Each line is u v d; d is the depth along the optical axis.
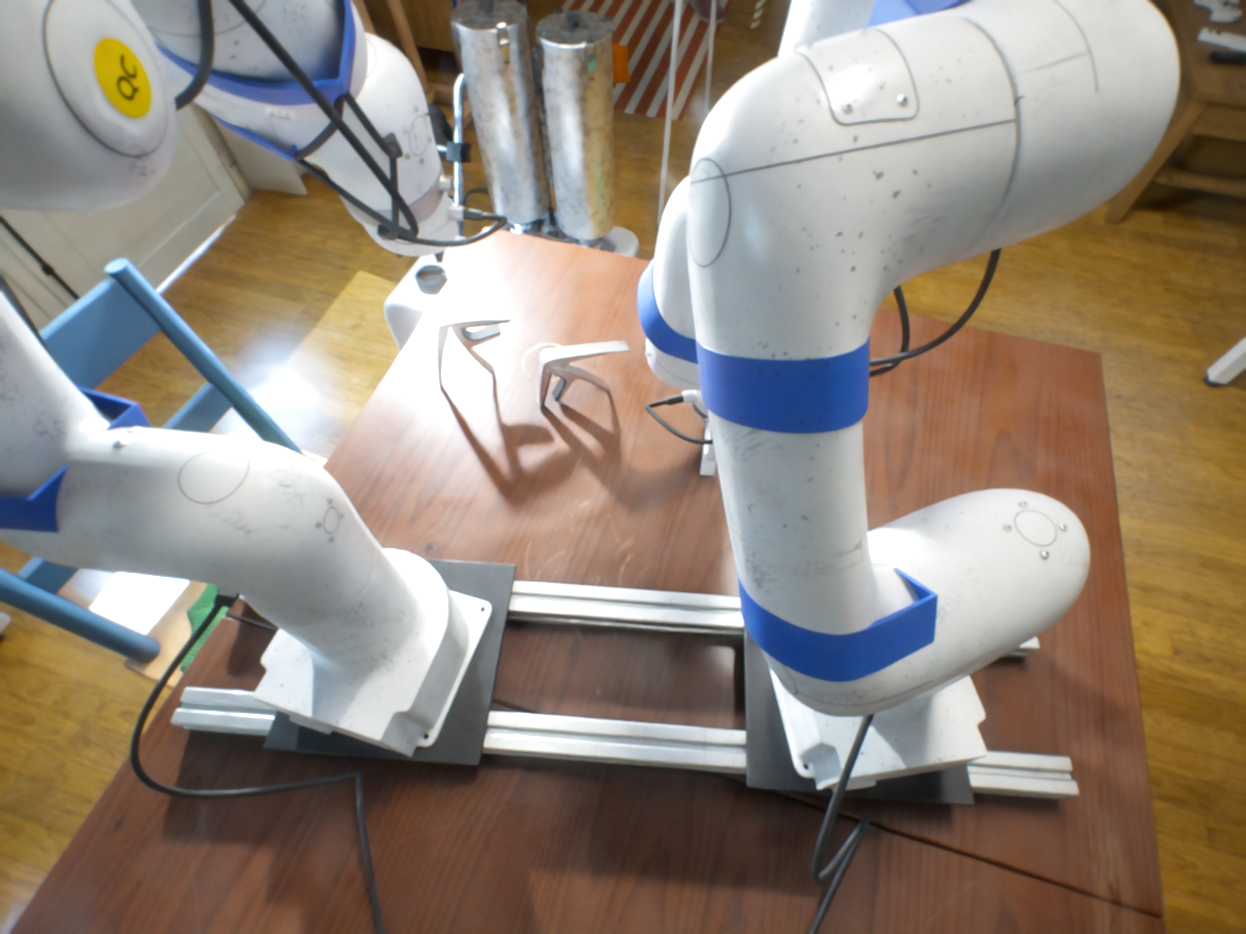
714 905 0.480
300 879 0.487
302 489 0.315
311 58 0.292
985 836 0.505
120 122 0.191
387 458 0.692
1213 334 1.833
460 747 0.503
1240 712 1.276
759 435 0.218
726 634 0.582
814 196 0.175
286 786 0.451
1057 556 0.284
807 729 0.463
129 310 0.723
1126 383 1.733
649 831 0.505
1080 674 0.573
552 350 0.673
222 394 0.858
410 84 0.383
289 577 0.325
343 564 0.356
